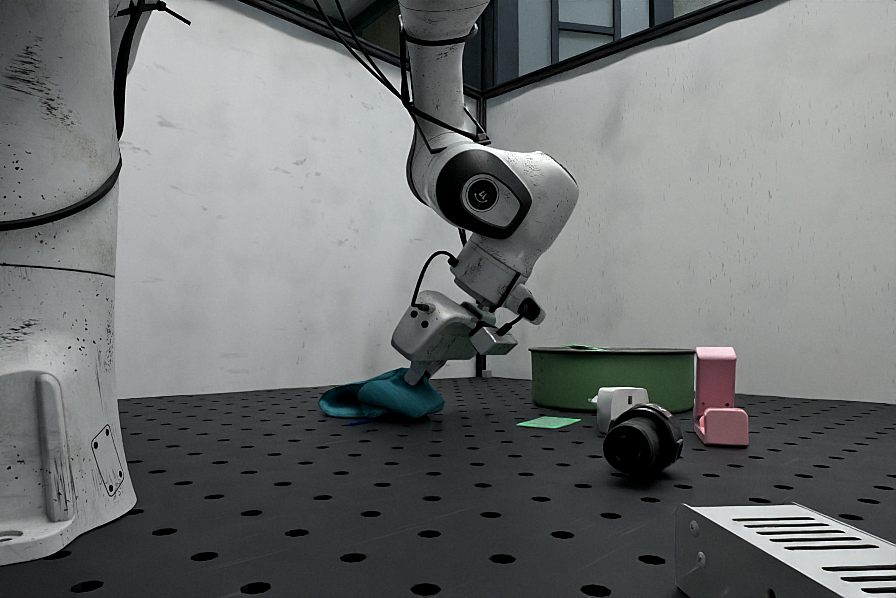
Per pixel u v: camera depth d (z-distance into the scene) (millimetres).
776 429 700
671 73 1276
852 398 1024
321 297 1274
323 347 1277
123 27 407
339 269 1315
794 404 965
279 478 447
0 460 296
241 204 1152
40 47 311
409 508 371
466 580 262
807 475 467
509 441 612
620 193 1341
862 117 1033
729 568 215
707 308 1197
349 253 1329
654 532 328
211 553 294
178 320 1064
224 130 1134
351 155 1342
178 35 1083
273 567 275
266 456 528
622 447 426
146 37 1039
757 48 1157
